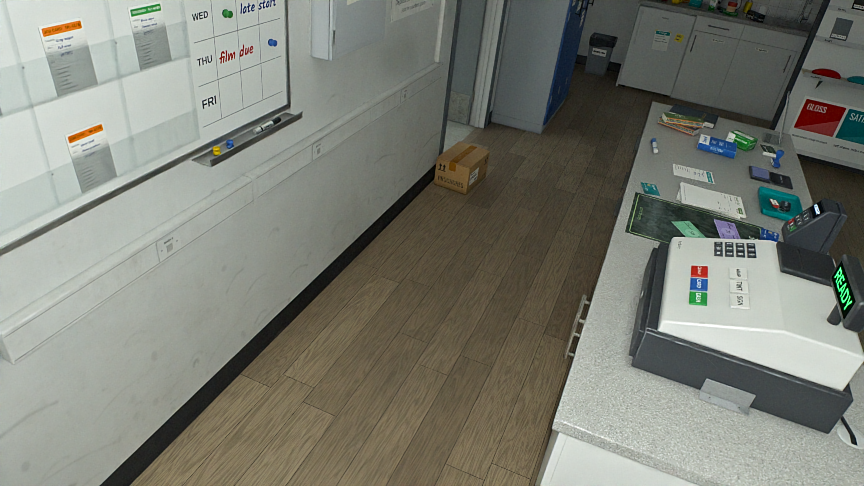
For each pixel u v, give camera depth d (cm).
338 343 251.2
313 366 238.5
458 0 330.6
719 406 117.5
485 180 395.9
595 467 115.5
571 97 565.9
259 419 213.6
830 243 149.9
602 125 509.7
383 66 269.7
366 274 294.3
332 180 257.2
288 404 220.8
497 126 481.1
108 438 171.7
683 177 211.0
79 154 131.9
